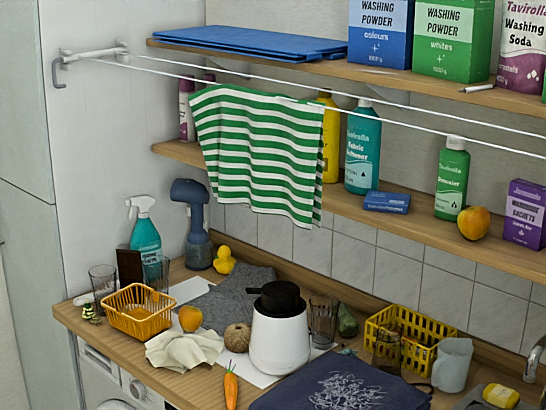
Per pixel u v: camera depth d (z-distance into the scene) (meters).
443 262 1.729
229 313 1.937
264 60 1.660
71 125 1.867
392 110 1.720
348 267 1.964
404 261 1.817
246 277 2.146
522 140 1.494
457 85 1.360
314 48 1.617
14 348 2.404
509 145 1.520
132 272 1.941
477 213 1.411
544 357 1.588
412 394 1.504
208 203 2.325
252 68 2.023
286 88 1.950
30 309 2.205
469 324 1.721
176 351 1.690
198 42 1.769
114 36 1.887
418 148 1.696
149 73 2.009
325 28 1.795
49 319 2.113
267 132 1.354
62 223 1.929
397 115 1.713
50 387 2.279
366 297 1.928
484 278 1.655
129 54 1.814
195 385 1.631
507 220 1.429
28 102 1.827
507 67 1.322
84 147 1.917
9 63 1.854
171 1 1.993
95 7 1.817
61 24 1.758
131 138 2.027
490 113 1.532
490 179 1.578
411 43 1.494
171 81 2.076
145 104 2.030
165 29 2.006
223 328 1.862
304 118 1.282
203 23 2.102
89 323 1.885
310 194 1.321
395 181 1.773
